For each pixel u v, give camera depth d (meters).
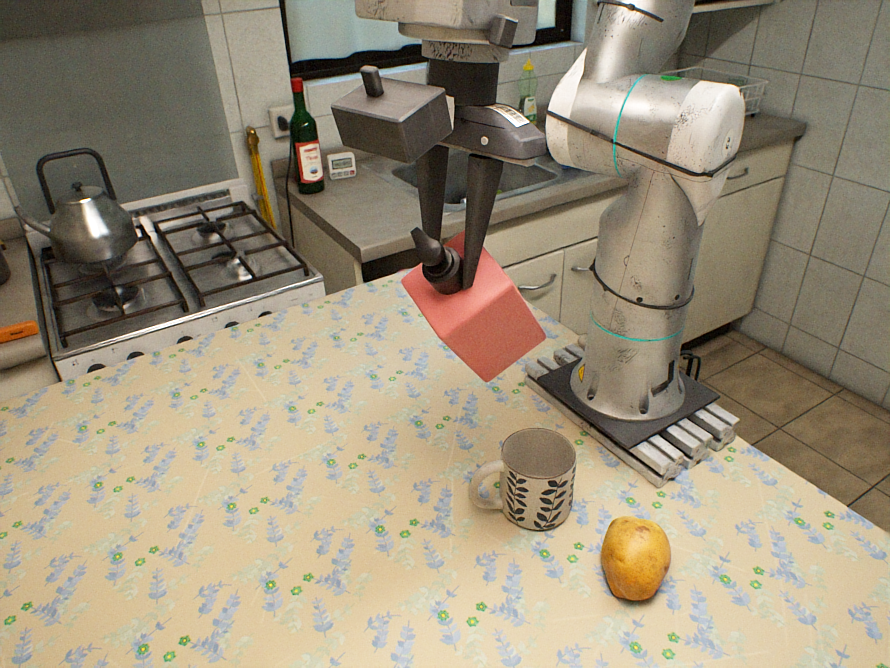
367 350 1.118
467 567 0.739
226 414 0.986
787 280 2.478
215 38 1.672
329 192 1.795
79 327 1.316
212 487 0.859
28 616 0.702
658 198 0.715
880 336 2.232
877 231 2.133
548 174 1.889
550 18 2.407
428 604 0.701
